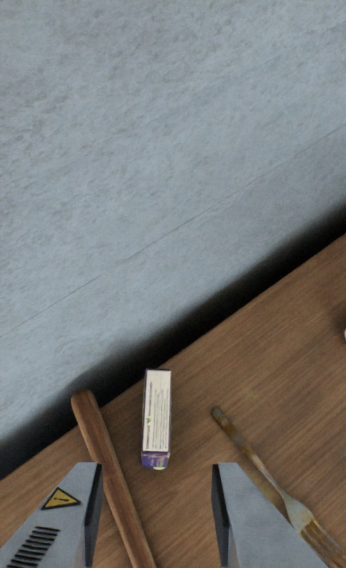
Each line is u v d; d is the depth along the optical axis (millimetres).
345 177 629
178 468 536
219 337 612
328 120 472
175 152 359
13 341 415
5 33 212
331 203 661
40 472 530
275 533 144
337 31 382
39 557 134
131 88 277
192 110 339
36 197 304
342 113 480
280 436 555
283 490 516
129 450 543
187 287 557
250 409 569
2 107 235
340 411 571
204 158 387
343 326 623
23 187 292
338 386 585
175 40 273
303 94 413
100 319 482
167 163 362
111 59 255
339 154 569
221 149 393
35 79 236
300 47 367
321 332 619
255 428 559
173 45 275
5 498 517
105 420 559
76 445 545
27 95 239
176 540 502
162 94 295
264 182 477
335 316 630
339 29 382
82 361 520
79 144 281
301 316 629
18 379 463
